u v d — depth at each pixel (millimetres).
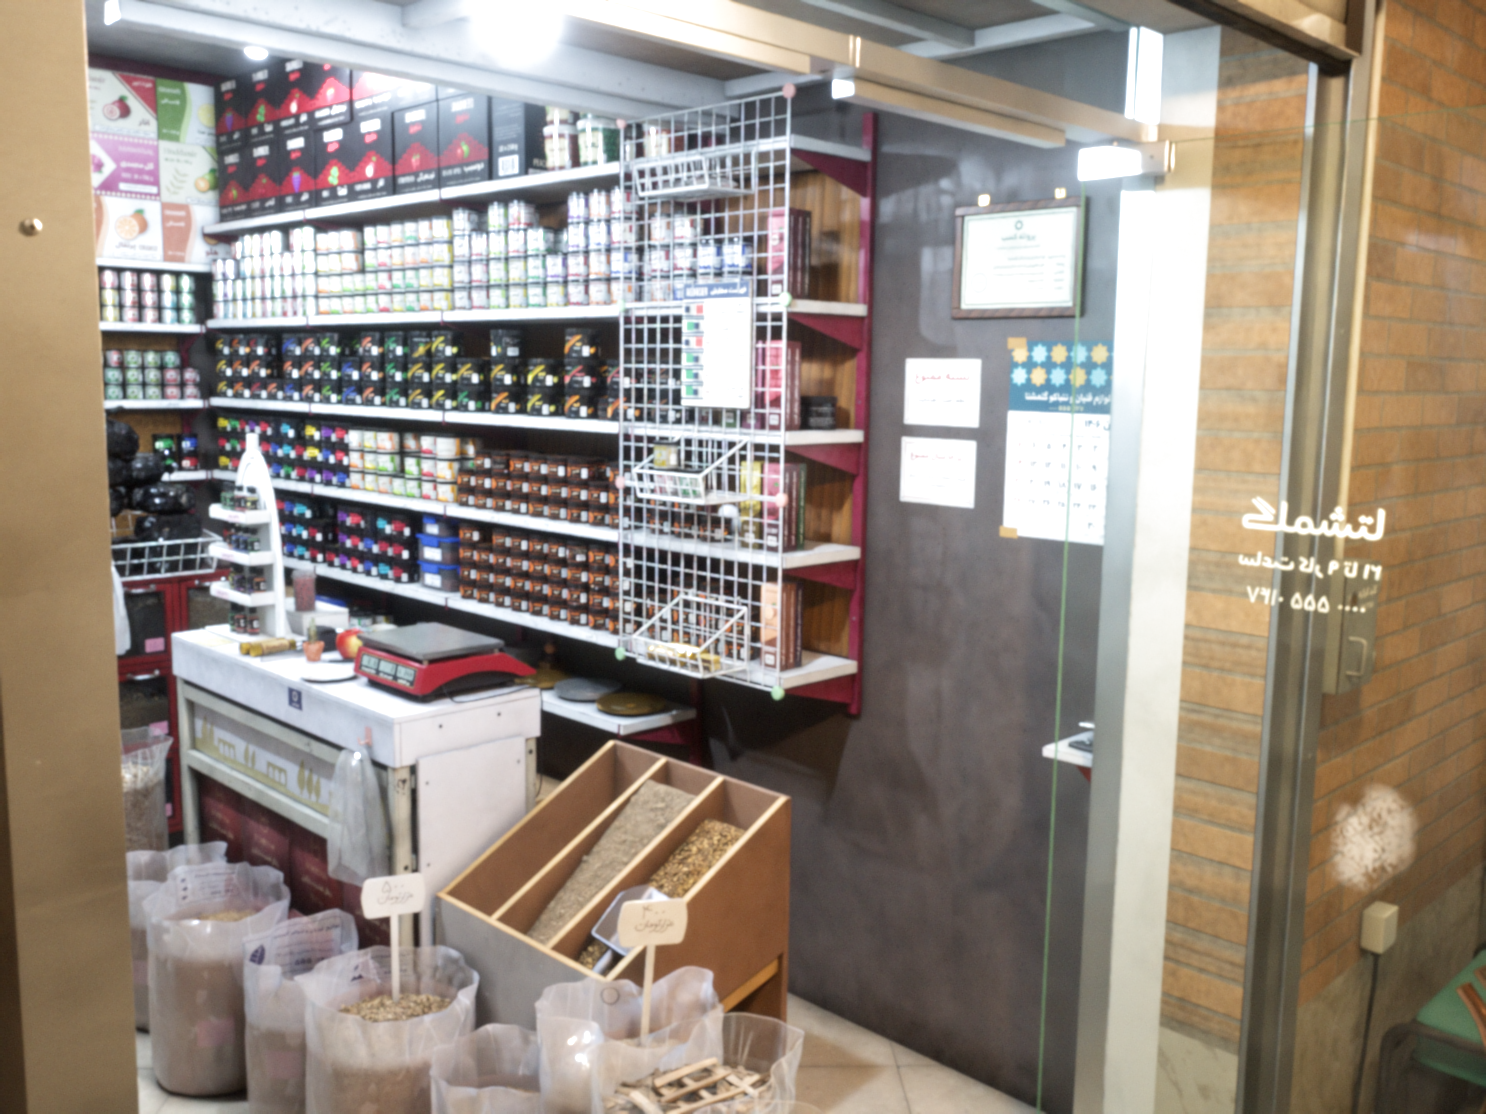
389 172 4269
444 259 4115
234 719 3476
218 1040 3087
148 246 5143
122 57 5162
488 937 2803
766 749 3671
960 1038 3272
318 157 4603
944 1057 3313
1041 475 2969
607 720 3683
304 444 4885
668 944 2639
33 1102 808
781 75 3339
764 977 2880
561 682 3989
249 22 2623
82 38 763
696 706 3829
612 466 3594
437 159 4075
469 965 2867
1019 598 3039
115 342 5268
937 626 3213
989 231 3005
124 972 839
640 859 2827
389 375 4385
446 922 2920
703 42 1543
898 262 3203
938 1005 3313
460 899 2977
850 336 3241
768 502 3215
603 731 4186
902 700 3311
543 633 4370
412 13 2779
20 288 754
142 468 4505
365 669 3118
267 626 3656
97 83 4953
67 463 782
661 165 3185
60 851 803
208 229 5223
